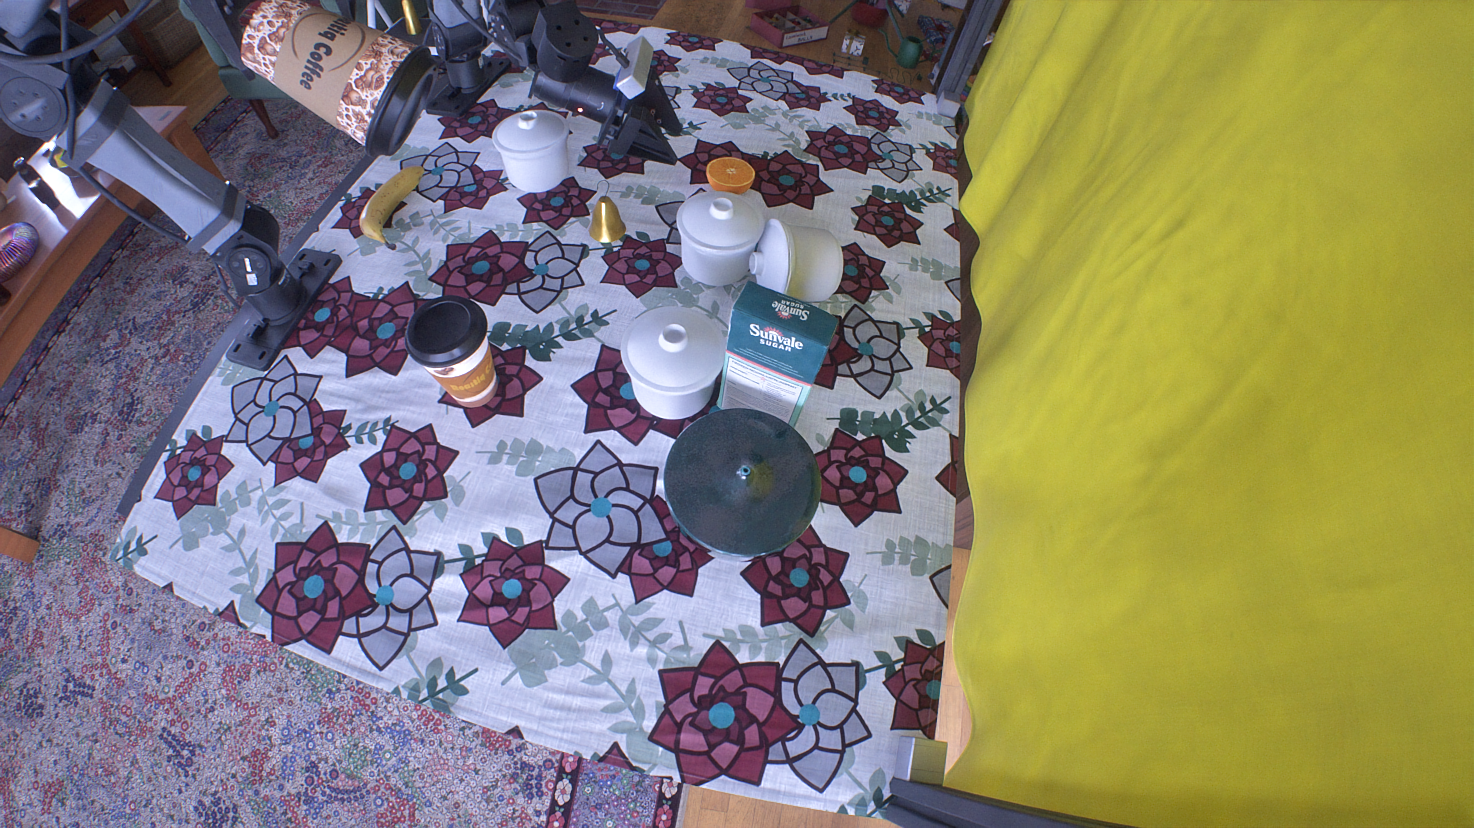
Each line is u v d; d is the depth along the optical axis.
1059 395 0.468
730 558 0.484
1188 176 0.329
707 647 0.513
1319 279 0.224
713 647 0.514
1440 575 0.139
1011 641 0.441
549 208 0.735
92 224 1.011
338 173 1.685
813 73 0.993
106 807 0.774
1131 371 0.379
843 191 0.831
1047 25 0.659
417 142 0.772
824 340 0.471
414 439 0.560
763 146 0.857
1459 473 0.135
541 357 0.627
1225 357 0.290
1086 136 0.509
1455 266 0.147
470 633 0.485
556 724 0.462
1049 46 0.594
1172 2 0.368
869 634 0.539
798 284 0.643
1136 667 0.304
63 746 0.797
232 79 1.441
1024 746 0.410
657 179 0.788
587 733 0.463
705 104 0.894
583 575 0.527
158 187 0.380
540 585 0.516
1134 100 0.435
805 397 0.544
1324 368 0.213
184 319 1.344
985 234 0.807
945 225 0.832
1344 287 0.208
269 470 0.517
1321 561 0.191
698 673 0.501
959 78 0.954
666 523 0.562
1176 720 0.270
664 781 1.056
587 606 0.514
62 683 0.857
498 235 0.702
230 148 1.697
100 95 0.302
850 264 0.760
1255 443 0.249
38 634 0.884
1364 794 0.145
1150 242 0.367
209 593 0.449
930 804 0.391
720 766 0.467
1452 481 0.137
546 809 0.995
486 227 0.706
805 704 0.501
